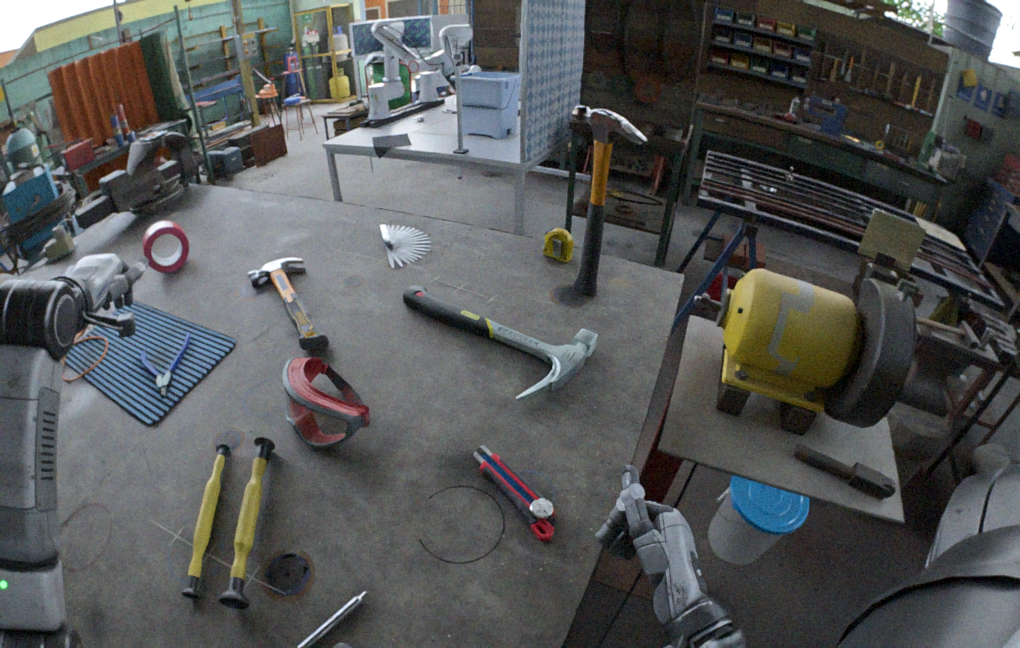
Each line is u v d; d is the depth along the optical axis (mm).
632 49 1832
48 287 269
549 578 442
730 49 3099
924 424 1112
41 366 259
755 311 598
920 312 2487
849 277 2793
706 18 3023
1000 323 1429
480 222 3222
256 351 714
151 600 381
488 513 503
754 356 625
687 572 346
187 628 366
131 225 1204
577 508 507
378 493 520
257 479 501
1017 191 2485
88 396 618
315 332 708
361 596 415
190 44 5480
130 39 3366
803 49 2785
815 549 1329
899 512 522
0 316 237
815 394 631
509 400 637
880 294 525
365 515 496
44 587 214
